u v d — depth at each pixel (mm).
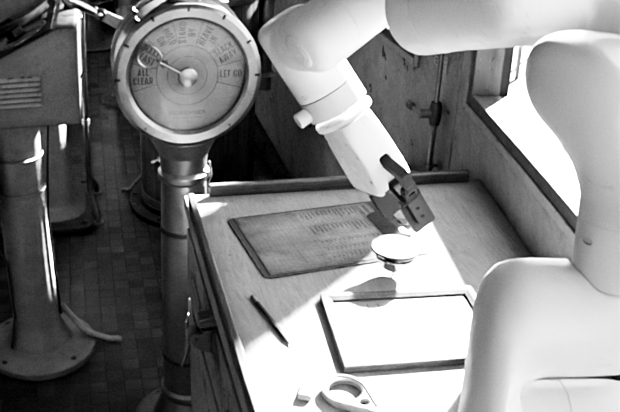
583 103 570
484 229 1612
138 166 4039
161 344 2726
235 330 1214
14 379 2487
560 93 583
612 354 603
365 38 902
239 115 1908
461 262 1488
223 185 1673
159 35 1789
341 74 959
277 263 1442
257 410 1052
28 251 2418
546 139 1639
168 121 1884
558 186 1426
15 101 2045
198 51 1829
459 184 1802
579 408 635
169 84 1846
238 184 1680
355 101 968
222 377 1317
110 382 2521
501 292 610
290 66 938
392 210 1093
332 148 1037
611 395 645
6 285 2983
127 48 1770
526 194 1563
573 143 592
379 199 1084
